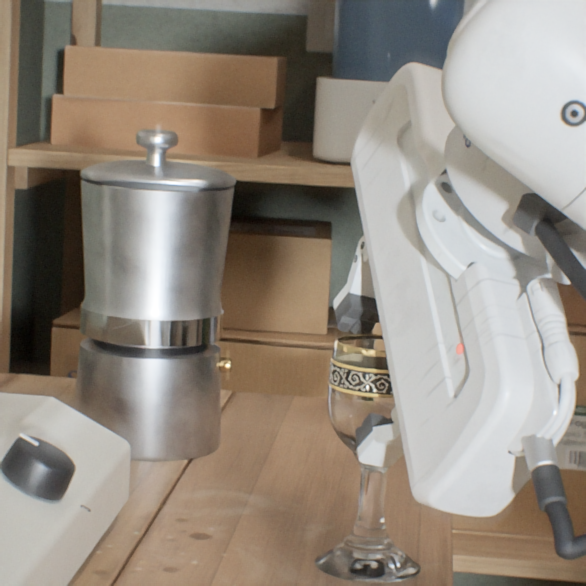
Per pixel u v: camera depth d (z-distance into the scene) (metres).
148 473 0.893
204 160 1.875
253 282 2.039
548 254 0.605
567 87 0.488
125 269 0.906
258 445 0.970
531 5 0.489
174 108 1.965
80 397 0.937
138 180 0.905
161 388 0.915
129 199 0.897
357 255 0.743
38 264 2.410
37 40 2.322
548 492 0.582
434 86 0.691
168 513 0.820
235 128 1.958
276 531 0.801
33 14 2.289
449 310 0.649
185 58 1.957
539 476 0.588
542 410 0.597
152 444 0.917
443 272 0.659
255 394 1.111
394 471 0.928
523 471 0.624
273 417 1.045
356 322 0.752
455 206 0.661
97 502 0.721
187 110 1.963
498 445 0.611
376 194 0.721
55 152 1.878
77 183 2.340
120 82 1.965
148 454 0.918
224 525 0.805
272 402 1.089
